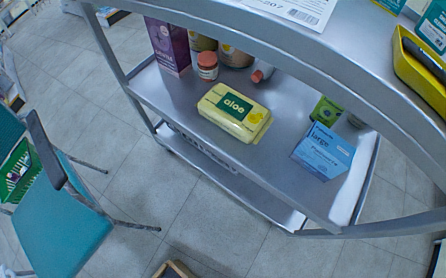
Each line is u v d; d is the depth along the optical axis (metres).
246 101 0.483
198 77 0.580
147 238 0.864
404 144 0.124
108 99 1.237
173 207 0.941
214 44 0.605
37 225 0.439
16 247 0.711
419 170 1.037
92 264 0.770
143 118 0.733
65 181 0.320
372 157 0.468
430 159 0.109
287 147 0.483
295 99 0.552
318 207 0.417
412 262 0.747
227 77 0.582
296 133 0.502
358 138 0.501
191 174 1.021
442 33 0.163
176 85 0.565
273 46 0.150
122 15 1.741
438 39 0.176
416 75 0.124
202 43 0.587
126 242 0.846
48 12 2.336
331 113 0.442
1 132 0.338
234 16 0.145
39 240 0.417
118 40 1.564
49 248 0.413
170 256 0.832
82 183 0.545
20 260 0.677
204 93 0.552
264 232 0.897
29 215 0.449
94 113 1.184
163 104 0.534
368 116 0.136
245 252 0.853
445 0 0.122
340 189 0.435
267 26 0.136
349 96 0.136
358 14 0.205
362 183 0.441
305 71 0.148
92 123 1.148
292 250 0.854
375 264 0.782
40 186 0.502
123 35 1.599
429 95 0.124
